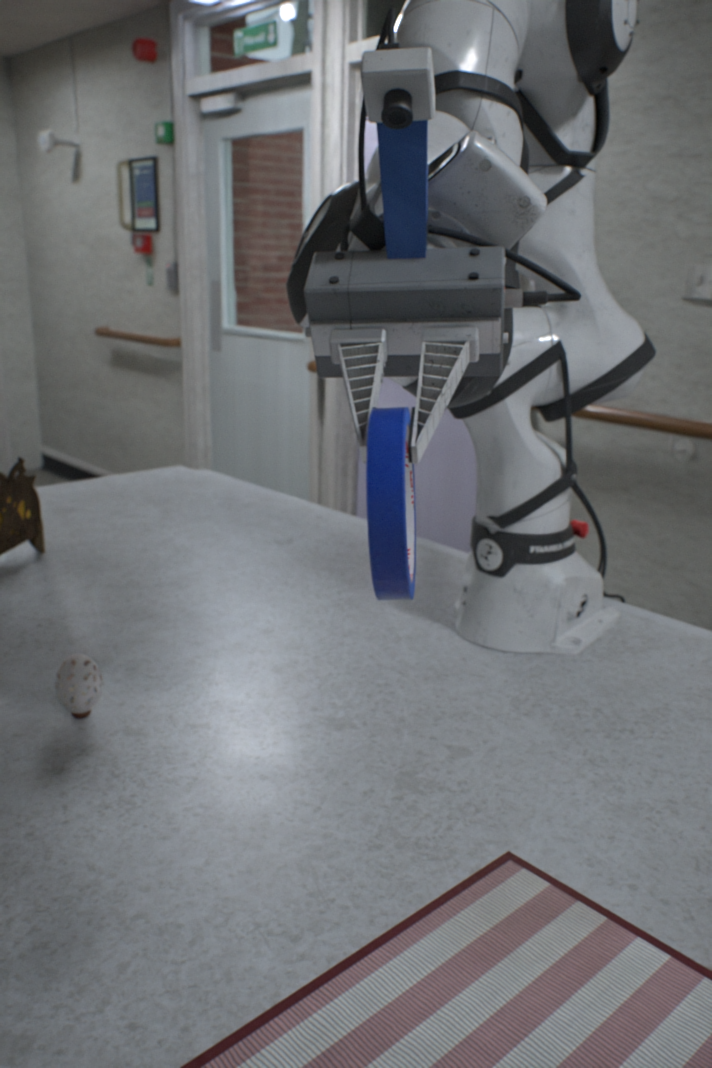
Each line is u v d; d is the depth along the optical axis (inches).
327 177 132.13
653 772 32.18
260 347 156.69
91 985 22.20
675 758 33.13
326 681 38.40
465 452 129.30
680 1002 21.96
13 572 50.27
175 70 153.98
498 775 31.73
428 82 18.24
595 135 37.51
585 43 32.56
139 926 24.18
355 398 19.40
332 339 20.47
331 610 46.10
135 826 28.38
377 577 16.93
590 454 107.28
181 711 35.56
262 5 138.46
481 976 22.60
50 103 190.75
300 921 24.52
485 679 38.97
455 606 46.07
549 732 34.73
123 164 171.28
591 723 35.49
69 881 25.83
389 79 18.21
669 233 95.07
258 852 27.31
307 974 22.72
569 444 39.60
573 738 34.34
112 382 192.85
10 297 213.19
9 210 208.44
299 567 52.32
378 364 19.79
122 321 184.86
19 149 205.65
